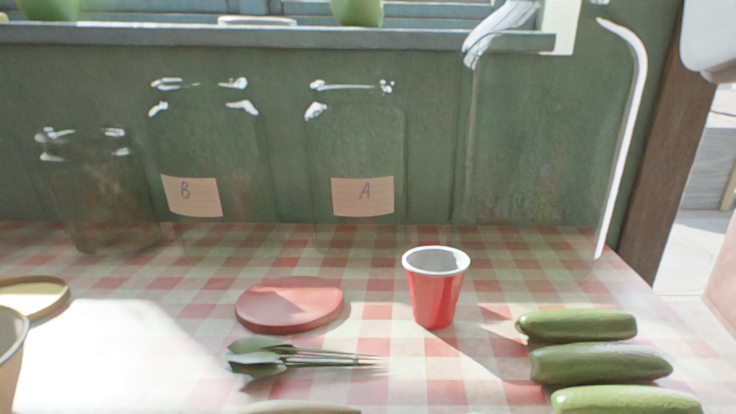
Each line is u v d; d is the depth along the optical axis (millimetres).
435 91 511
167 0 621
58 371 295
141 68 494
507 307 379
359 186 392
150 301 378
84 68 492
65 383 285
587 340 324
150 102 511
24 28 464
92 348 318
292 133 531
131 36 469
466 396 280
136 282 408
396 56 493
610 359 278
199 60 491
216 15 618
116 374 293
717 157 2986
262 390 282
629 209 572
